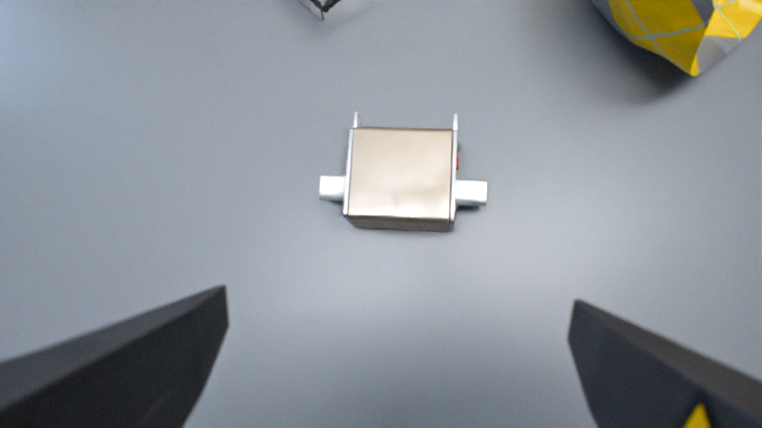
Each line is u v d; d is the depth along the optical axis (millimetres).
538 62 243
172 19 266
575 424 211
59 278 244
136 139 255
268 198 242
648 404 71
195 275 238
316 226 237
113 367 65
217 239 241
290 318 230
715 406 58
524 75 242
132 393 69
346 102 248
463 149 238
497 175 234
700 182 225
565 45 243
